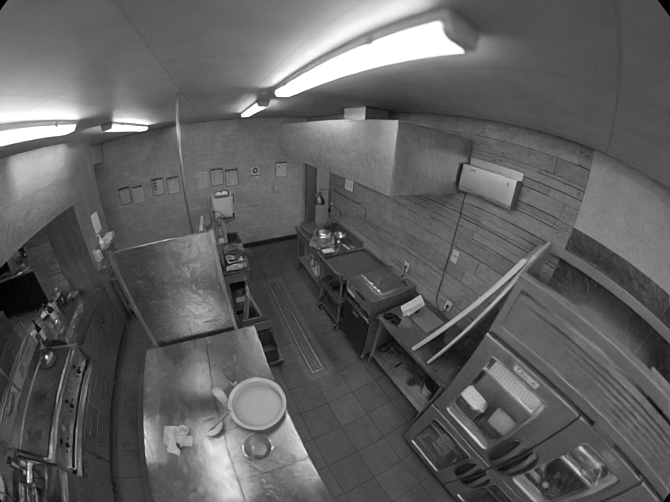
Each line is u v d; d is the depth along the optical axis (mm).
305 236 3463
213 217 2987
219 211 2871
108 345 1751
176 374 1336
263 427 1081
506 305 769
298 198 4737
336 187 3559
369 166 1416
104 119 897
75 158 1372
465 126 1471
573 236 922
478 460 857
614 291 639
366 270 2744
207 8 232
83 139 1276
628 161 424
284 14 316
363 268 2778
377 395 2119
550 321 588
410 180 1345
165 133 2876
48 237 1305
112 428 1189
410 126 1150
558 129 713
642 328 434
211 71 671
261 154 3926
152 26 221
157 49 337
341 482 1317
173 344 1567
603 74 135
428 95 1043
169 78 617
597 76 157
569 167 851
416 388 1987
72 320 1411
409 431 1500
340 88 1190
